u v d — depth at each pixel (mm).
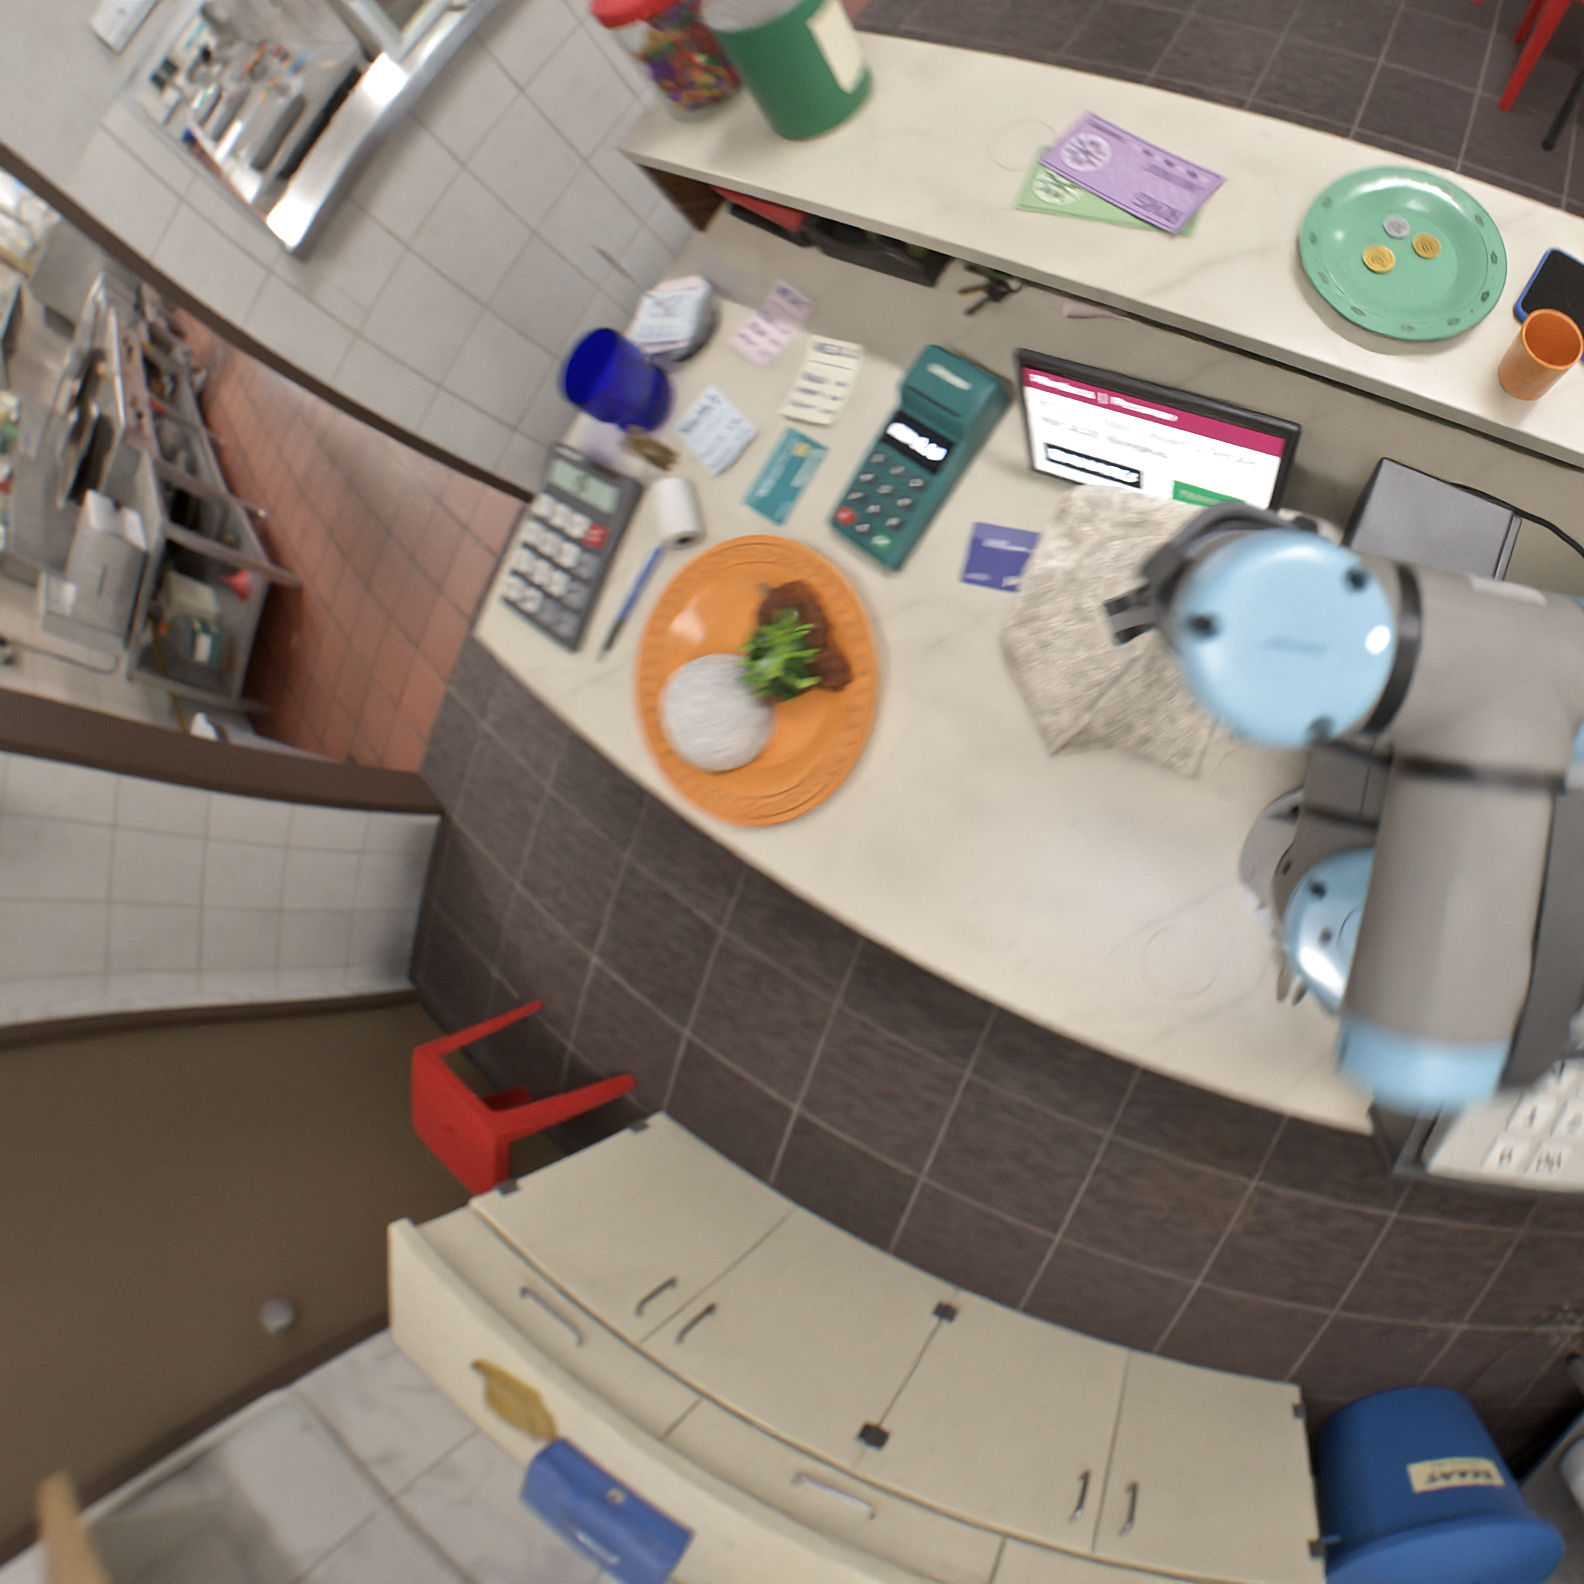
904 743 563
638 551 624
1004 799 547
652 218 1648
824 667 549
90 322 1026
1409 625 228
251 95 1372
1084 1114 1115
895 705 575
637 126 628
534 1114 763
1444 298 518
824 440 665
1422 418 662
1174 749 541
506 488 1410
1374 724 230
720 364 699
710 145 608
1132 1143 1091
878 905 511
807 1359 544
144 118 349
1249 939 503
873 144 595
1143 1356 842
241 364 1876
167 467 1073
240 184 1115
